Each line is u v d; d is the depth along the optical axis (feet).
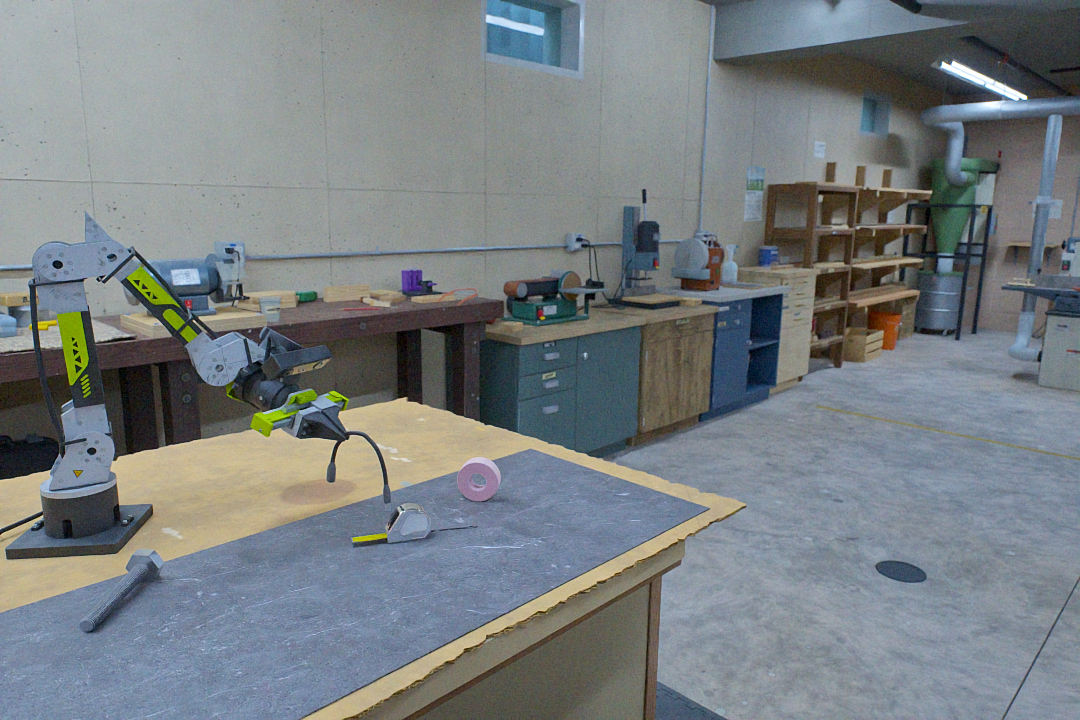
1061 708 7.055
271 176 10.251
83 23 8.427
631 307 15.110
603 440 13.474
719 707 6.997
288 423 3.614
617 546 3.494
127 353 7.395
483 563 3.309
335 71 10.698
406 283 11.400
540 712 3.727
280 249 10.500
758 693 7.208
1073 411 17.672
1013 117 21.193
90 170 8.685
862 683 7.384
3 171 8.101
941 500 12.099
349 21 10.739
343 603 2.961
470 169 12.732
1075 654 7.923
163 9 8.989
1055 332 19.813
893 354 24.381
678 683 7.342
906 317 27.188
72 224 8.640
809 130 21.412
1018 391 19.574
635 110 15.664
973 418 16.944
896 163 26.541
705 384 15.744
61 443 3.327
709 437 15.248
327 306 10.059
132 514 3.666
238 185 9.940
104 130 8.731
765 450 14.478
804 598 8.983
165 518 3.746
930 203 27.900
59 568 3.223
